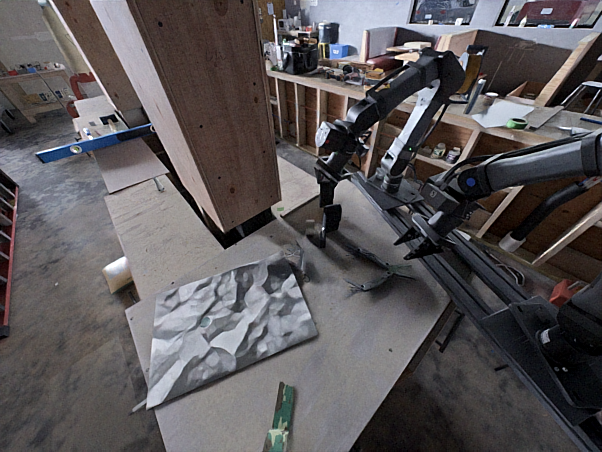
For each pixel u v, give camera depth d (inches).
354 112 23.44
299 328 21.43
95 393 50.39
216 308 23.15
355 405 17.28
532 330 18.62
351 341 20.52
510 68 170.34
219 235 39.47
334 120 102.64
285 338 20.84
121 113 65.94
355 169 109.92
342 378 18.54
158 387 18.51
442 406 46.68
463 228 79.82
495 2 160.24
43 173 120.90
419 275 25.11
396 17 209.04
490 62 176.85
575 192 54.49
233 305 23.32
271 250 28.39
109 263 76.21
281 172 43.82
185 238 32.22
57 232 87.92
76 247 81.94
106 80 60.12
